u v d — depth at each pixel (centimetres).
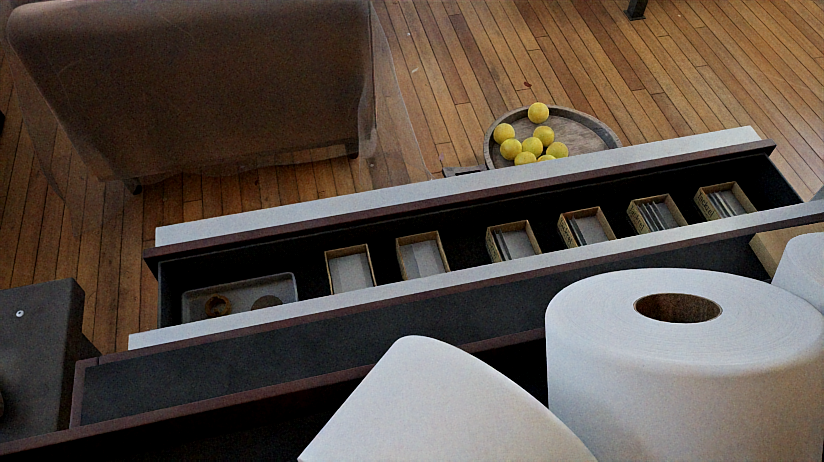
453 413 28.3
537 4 253.0
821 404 30.4
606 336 32.3
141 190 190.3
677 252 66.0
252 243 80.0
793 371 28.4
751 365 28.2
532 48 235.6
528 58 231.9
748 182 95.1
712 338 31.0
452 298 62.3
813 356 29.0
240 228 80.5
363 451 28.2
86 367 57.4
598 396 31.5
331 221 81.1
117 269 173.6
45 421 69.2
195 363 57.8
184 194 190.3
